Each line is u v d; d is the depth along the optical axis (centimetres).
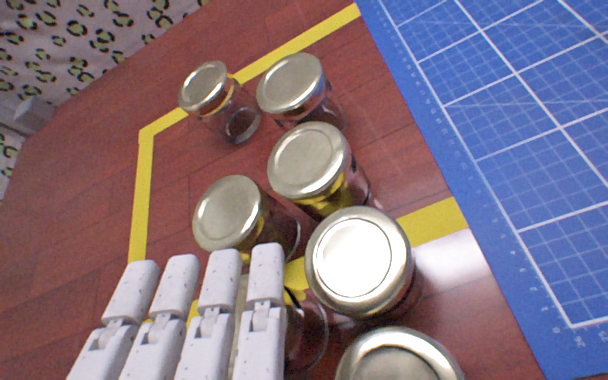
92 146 44.8
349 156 18.6
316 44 32.7
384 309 14.2
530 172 18.9
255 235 19.4
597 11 21.1
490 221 18.8
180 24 48.5
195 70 28.9
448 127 22.3
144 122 41.2
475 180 20.1
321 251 16.3
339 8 33.4
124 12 46.4
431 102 23.7
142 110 42.8
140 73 47.6
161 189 34.0
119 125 43.8
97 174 41.0
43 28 46.0
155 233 31.6
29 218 44.2
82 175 42.6
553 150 18.8
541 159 18.9
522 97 20.9
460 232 19.5
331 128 19.3
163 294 13.3
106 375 11.1
